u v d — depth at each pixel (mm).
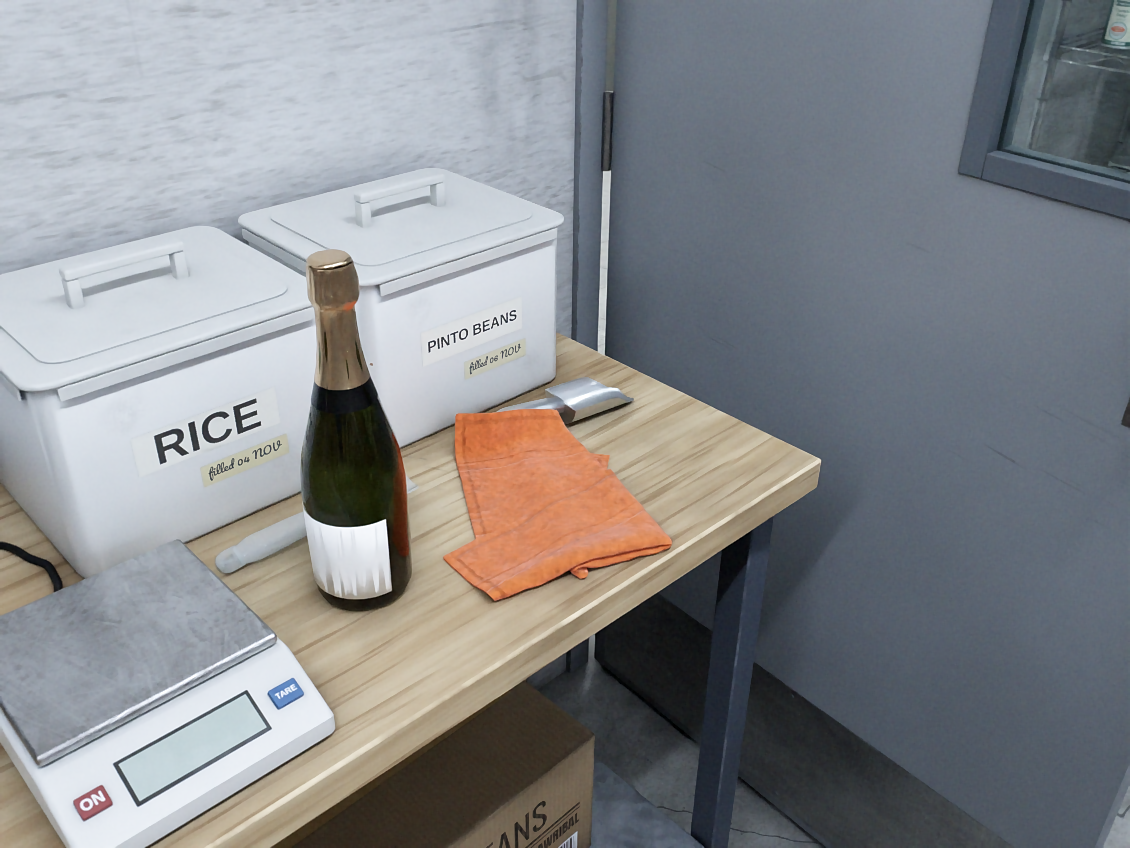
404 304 1062
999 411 1196
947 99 1120
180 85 1091
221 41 1103
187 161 1128
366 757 788
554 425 1158
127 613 816
